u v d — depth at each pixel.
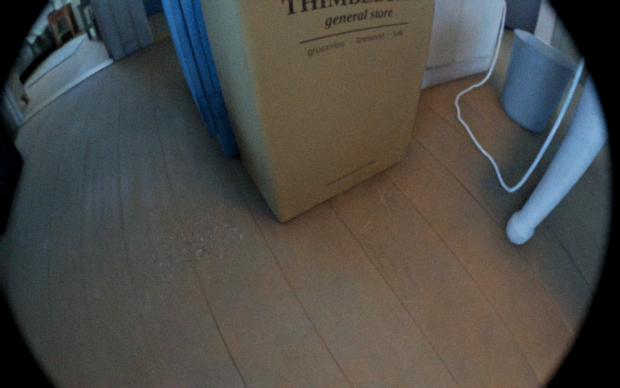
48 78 1.499
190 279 0.472
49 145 0.812
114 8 1.005
